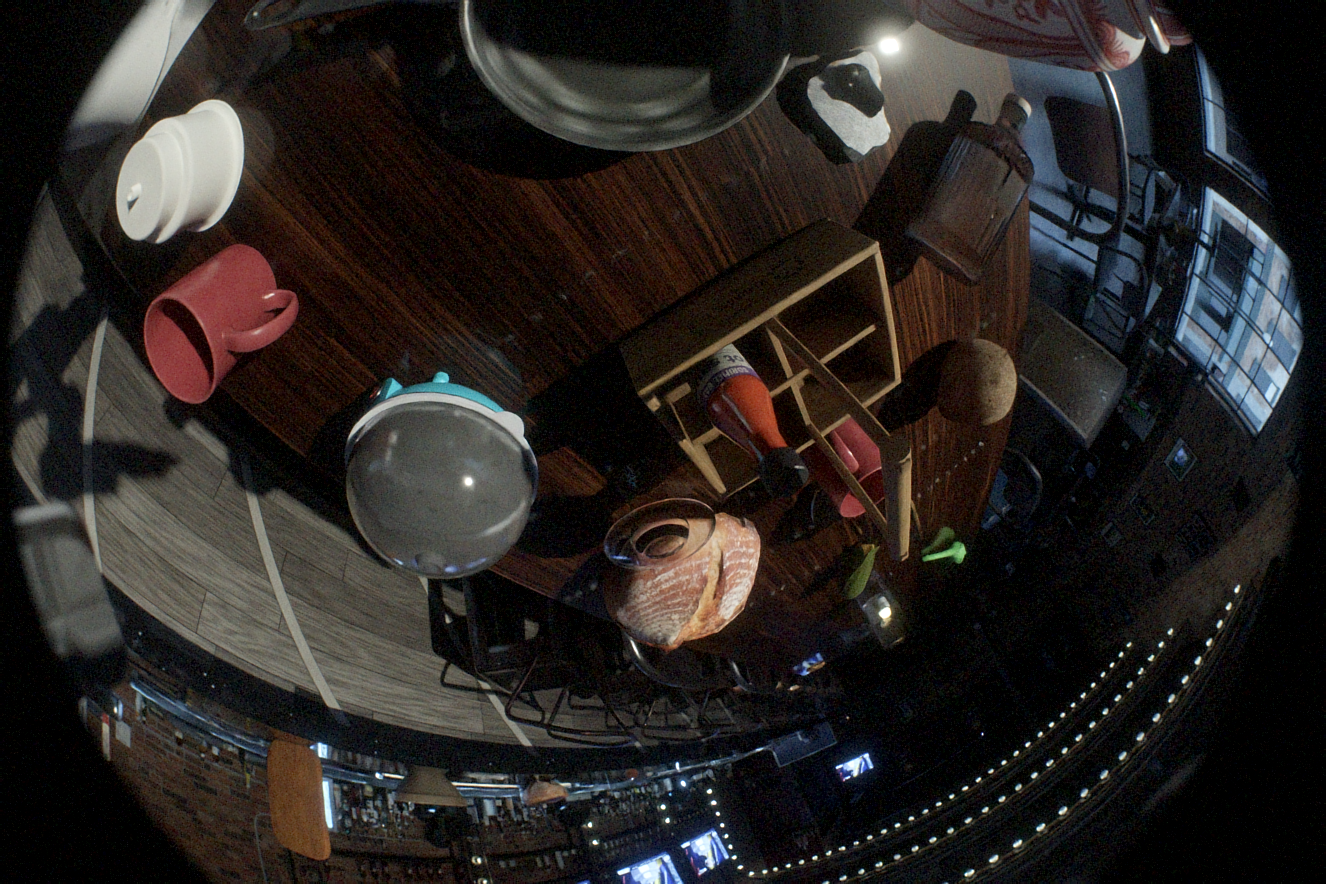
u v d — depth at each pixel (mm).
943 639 9676
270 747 552
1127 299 1073
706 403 291
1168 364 2513
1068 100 282
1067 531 6589
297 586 992
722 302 307
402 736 965
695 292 332
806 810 6145
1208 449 1818
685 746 2342
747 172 279
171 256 154
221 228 172
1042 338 1676
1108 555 5081
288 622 869
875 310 320
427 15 150
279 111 146
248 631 707
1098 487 4187
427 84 183
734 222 302
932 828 4651
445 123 204
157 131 67
